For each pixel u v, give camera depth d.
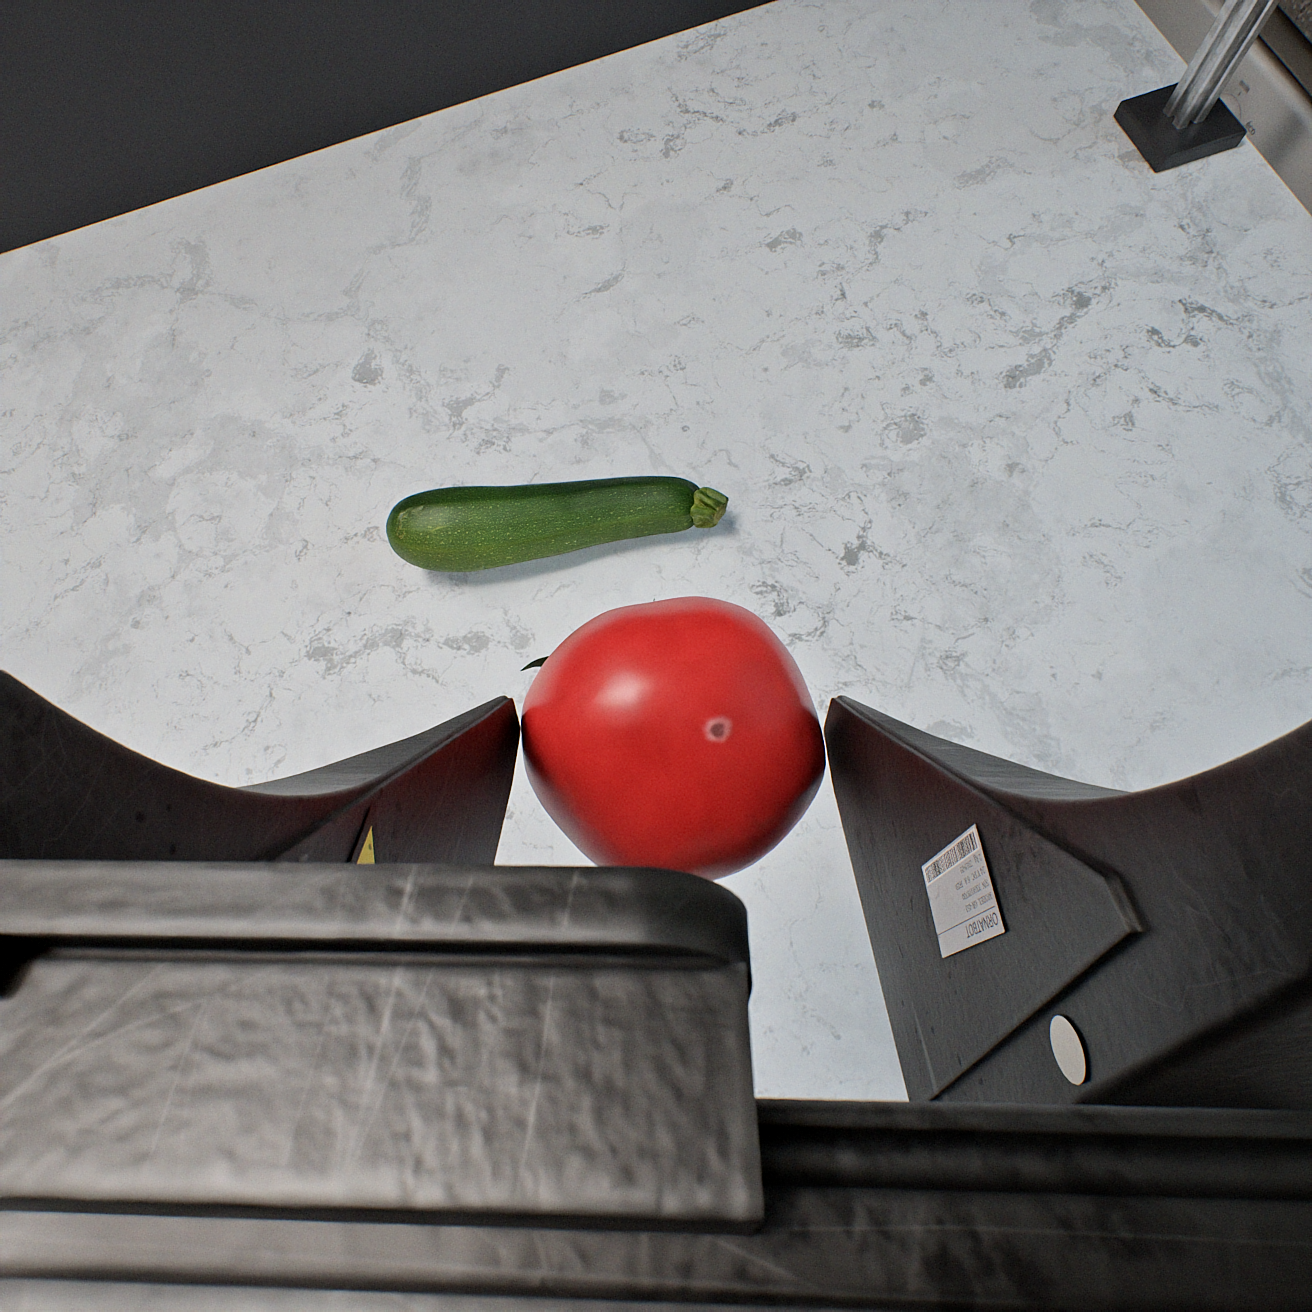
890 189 0.527
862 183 0.531
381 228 0.566
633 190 0.551
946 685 0.415
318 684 0.454
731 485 0.467
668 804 0.131
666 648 0.134
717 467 0.472
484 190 0.567
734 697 0.132
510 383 0.509
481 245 0.550
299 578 0.479
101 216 0.596
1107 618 0.417
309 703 0.451
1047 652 0.415
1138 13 0.554
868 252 0.512
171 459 0.519
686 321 0.510
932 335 0.486
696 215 0.538
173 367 0.544
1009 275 0.494
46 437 0.536
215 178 0.595
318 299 0.550
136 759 0.050
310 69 0.546
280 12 0.510
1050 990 0.069
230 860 0.061
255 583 0.481
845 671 0.423
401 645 0.457
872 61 0.567
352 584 0.473
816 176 0.538
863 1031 0.366
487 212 0.560
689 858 0.135
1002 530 0.439
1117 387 0.461
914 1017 0.106
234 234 0.580
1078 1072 0.066
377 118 0.590
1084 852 0.064
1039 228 0.503
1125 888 0.059
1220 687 0.399
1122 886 0.059
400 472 0.496
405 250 0.556
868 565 0.441
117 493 0.514
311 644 0.463
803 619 0.435
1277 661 0.400
